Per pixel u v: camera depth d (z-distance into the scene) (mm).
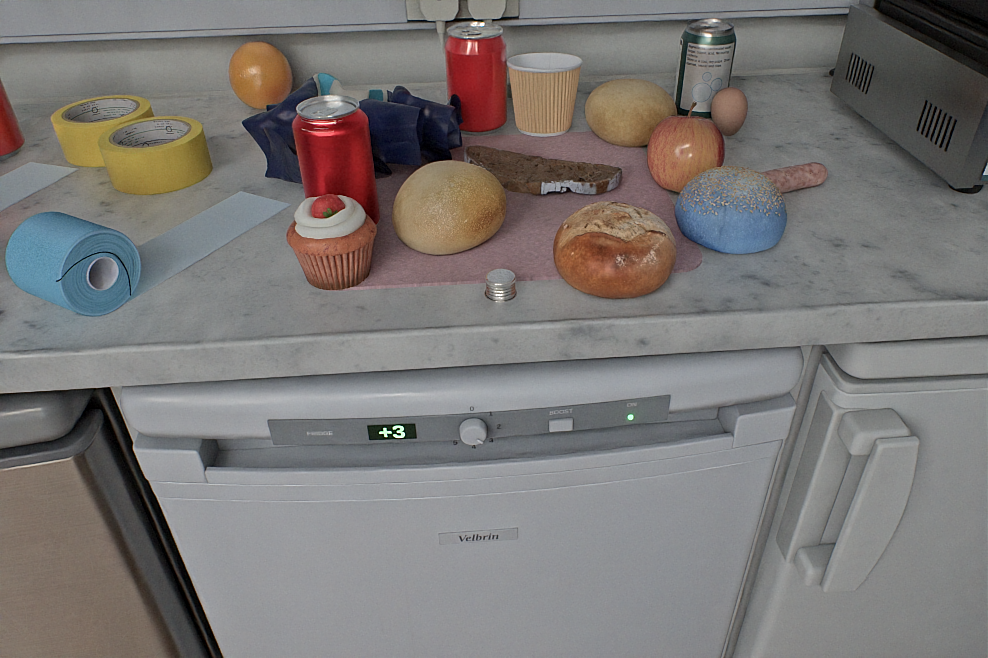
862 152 869
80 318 620
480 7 952
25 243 593
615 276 600
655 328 612
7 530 687
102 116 919
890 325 630
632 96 846
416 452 706
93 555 728
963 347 658
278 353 598
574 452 703
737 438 696
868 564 764
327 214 613
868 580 856
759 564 931
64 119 857
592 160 853
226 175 843
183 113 1003
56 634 780
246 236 728
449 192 659
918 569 850
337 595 772
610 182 774
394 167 846
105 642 803
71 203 791
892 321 627
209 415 626
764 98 1018
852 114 966
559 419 640
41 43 1003
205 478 674
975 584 875
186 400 624
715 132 748
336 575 753
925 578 861
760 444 709
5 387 597
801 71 1102
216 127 961
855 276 655
